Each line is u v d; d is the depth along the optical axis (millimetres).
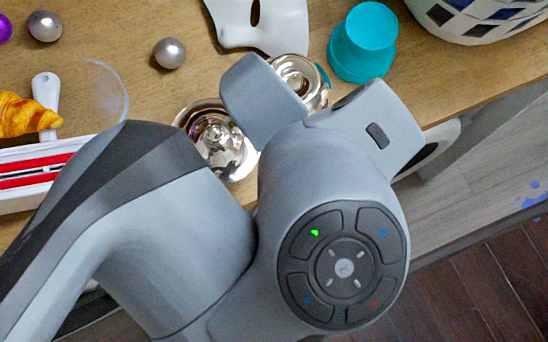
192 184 343
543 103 1995
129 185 319
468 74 885
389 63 850
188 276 333
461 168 1911
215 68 860
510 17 787
